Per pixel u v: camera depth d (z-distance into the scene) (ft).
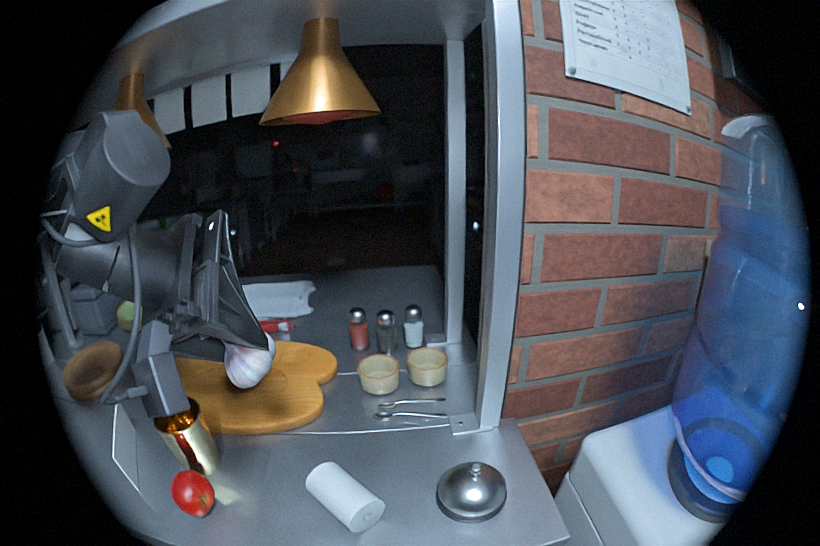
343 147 21.437
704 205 1.394
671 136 1.244
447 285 2.228
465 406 1.778
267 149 15.595
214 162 13.936
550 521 1.066
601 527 1.002
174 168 10.233
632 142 1.234
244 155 15.482
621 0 0.945
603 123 1.193
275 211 17.622
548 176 1.252
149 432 1.355
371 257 13.741
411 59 15.352
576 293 1.459
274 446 1.461
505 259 1.297
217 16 0.856
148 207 8.690
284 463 1.368
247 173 15.857
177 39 0.917
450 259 2.149
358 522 1.027
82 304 2.041
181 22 0.772
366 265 12.901
